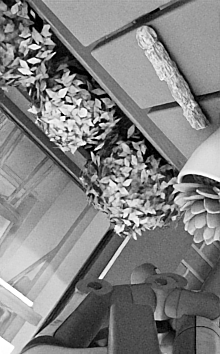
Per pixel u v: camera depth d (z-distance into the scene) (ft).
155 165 4.419
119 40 1.416
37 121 4.340
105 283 0.764
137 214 4.370
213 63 1.250
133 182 4.425
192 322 0.732
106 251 5.565
